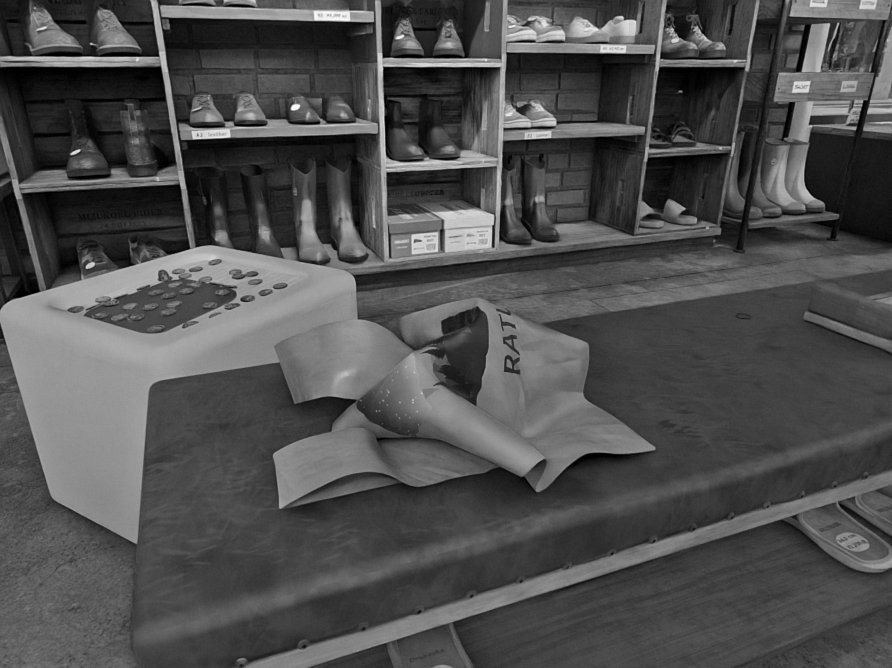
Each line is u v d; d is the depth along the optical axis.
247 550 0.439
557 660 0.699
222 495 0.495
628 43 2.287
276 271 1.211
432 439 0.556
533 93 2.585
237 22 1.930
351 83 2.307
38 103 1.995
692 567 0.828
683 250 2.716
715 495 0.525
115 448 0.964
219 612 0.394
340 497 0.493
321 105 2.299
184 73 2.116
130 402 0.897
